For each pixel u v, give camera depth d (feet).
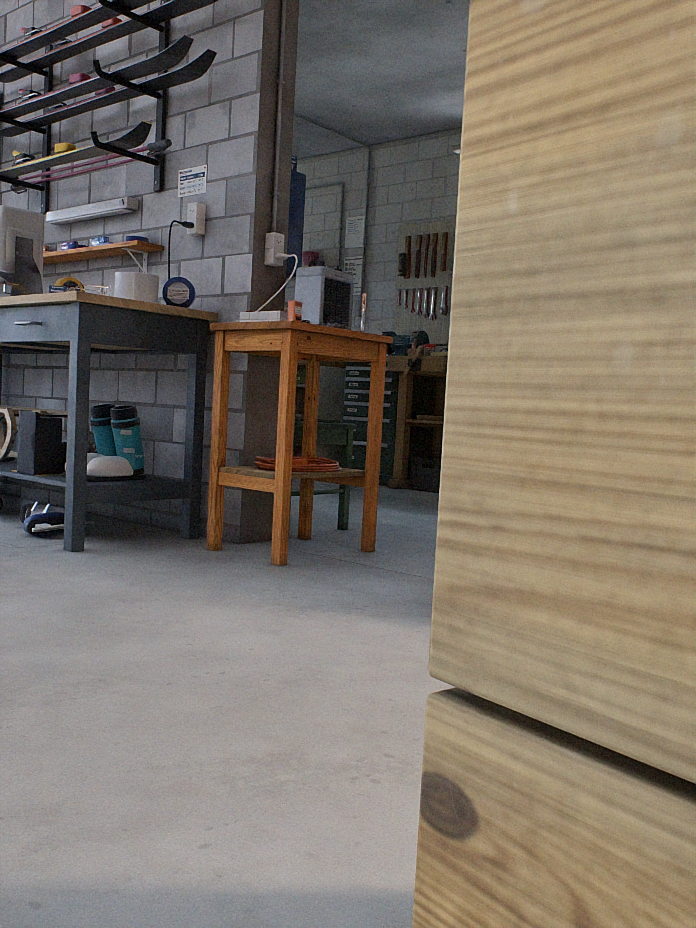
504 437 0.570
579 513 0.523
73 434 9.317
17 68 12.903
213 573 8.660
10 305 10.051
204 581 8.259
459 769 0.603
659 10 0.480
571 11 0.527
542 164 0.545
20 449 10.469
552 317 0.539
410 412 18.925
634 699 0.493
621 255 0.500
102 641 6.085
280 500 9.201
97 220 12.294
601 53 0.510
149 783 3.901
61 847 3.314
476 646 0.590
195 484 10.641
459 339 0.602
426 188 20.593
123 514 12.023
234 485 9.708
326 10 14.383
